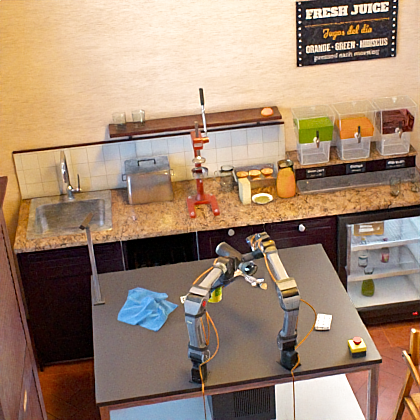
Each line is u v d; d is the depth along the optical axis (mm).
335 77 5034
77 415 4689
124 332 4089
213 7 4729
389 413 4549
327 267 4495
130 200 4947
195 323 3565
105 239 4634
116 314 4228
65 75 4798
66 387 4909
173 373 3789
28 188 5090
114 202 5005
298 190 4995
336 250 4930
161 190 4939
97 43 4735
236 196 4975
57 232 5063
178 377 3762
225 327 4074
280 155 5221
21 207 5022
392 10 4868
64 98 4862
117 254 4737
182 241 5303
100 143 5011
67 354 5098
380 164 5090
